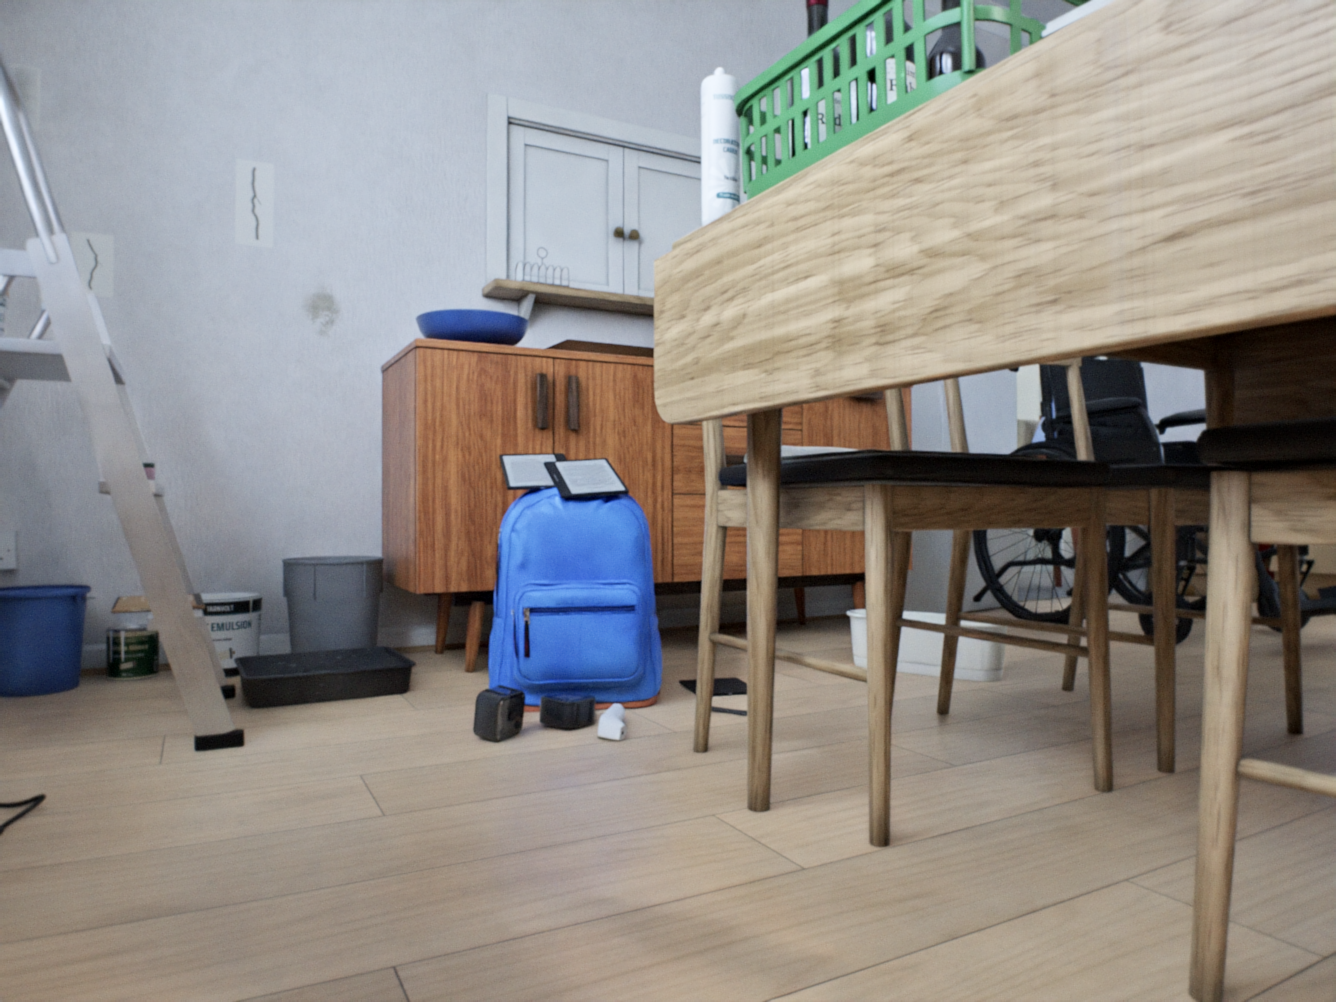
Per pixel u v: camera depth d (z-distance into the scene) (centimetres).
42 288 129.4
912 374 73.4
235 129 219.1
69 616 183.5
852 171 80.1
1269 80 48.1
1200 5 51.5
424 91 241.8
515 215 255.4
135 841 100.8
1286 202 47.5
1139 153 55.2
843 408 253.9
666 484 226.3
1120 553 253.3
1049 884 89.2
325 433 229.3
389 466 224.6
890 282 75.8
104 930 79.0
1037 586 428.7
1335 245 45.3
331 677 175.7
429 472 197.7
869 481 105.0
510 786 122.6
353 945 77.2
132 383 208.4
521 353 207.7
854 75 87.6
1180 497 129.9
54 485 200.7
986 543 304.1
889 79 92.2
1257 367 166.5
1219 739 66.1
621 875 92.6
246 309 220.4
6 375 153.8
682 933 79.7
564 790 120.9
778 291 90.5
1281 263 47.8
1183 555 235.9
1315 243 46.2
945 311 70.1
